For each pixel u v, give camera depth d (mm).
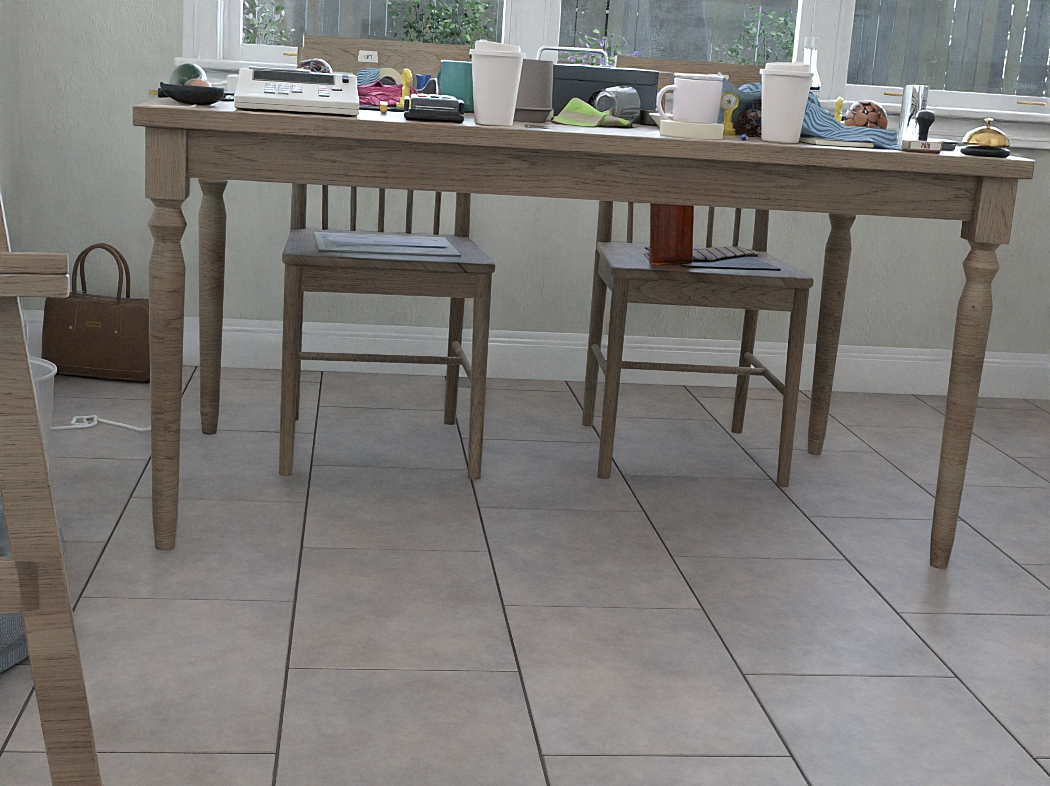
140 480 2822
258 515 2663
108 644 2064
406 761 1786
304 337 3831
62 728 1210
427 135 2301
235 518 2638
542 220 3841
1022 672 2185
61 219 3700
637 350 3944
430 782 1738
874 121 2862
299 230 3170
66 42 3598
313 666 2038
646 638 2217
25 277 1119
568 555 2562
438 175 2358
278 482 2869
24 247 3706
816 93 2695
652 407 3703
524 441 3296
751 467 3208
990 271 2486
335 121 2280
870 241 3958
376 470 2994
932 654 2230
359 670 2035
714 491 3008
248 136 2309
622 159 2386
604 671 2087
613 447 3296
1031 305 4056
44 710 1205
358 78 2993
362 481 2912
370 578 2388
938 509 2604
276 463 2995
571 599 2355
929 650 2245
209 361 3129
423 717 1906
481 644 2153
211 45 3629
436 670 2056
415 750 1815
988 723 2002
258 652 2072
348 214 3779
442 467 3047
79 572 2328
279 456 2914
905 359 4043
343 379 3780
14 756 1733
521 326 3904
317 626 2178
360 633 2163
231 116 2260
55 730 1209
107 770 1715
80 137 3656
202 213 3053
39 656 1200
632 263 3008
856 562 2628
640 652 2163
